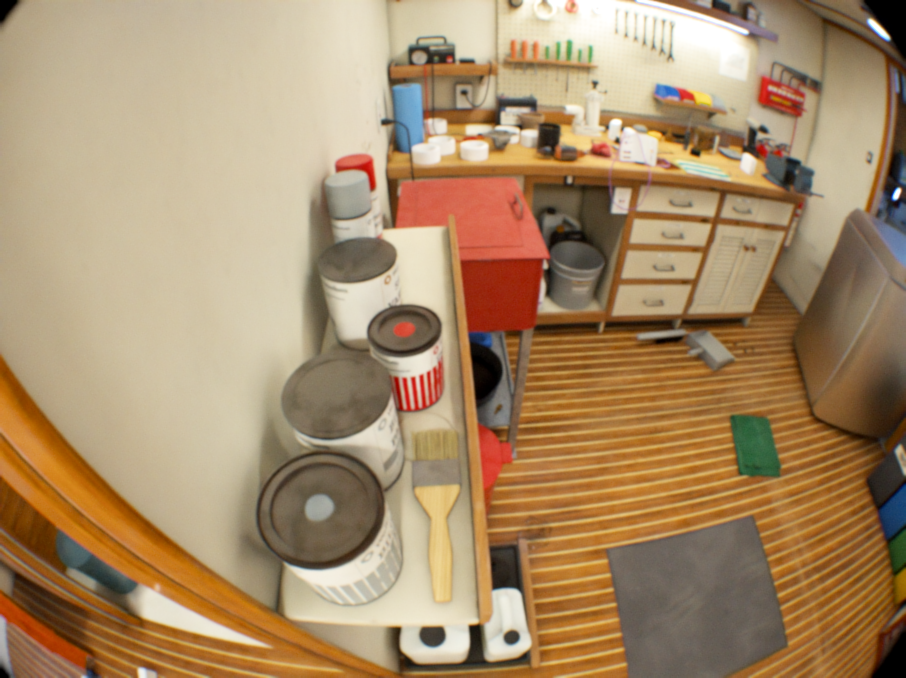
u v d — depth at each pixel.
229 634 1.132
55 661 0.823
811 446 1.518
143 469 0.207
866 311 1.234
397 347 0.476
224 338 0.331
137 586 1.208
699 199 1.593
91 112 0.150
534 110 1.749
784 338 2.057
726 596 1.130
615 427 1.727
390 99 1.710
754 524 1.311
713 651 0.991
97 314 0.177
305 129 0.545
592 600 1.217
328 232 0.691
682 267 1.844
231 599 0.270
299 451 0.502
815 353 1.694
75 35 0.113
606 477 1.561
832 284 1.580
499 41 1.631
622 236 1.746
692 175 1.492
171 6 0.191
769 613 1.030
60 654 0.742
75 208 0.153
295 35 0.461
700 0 1.293
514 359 2.038
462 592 0.375
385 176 1.507
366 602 0.366
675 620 1.111
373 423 0.383
